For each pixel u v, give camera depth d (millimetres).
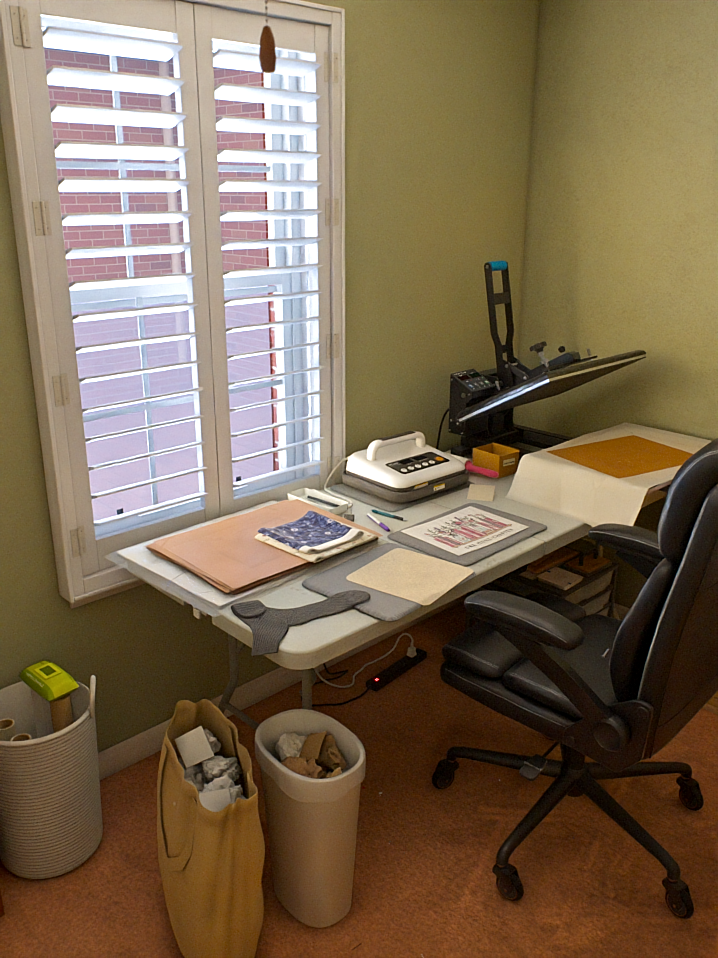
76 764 2104
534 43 3119
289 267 2478
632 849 2263
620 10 2882
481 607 1956
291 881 2004
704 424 2991
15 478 2134
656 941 1987
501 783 2513
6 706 2224
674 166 2867
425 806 2419
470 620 3127
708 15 2684
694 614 1747
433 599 2021
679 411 3048
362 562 2216
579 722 1926
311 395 2821
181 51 2120
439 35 2781
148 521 2555
